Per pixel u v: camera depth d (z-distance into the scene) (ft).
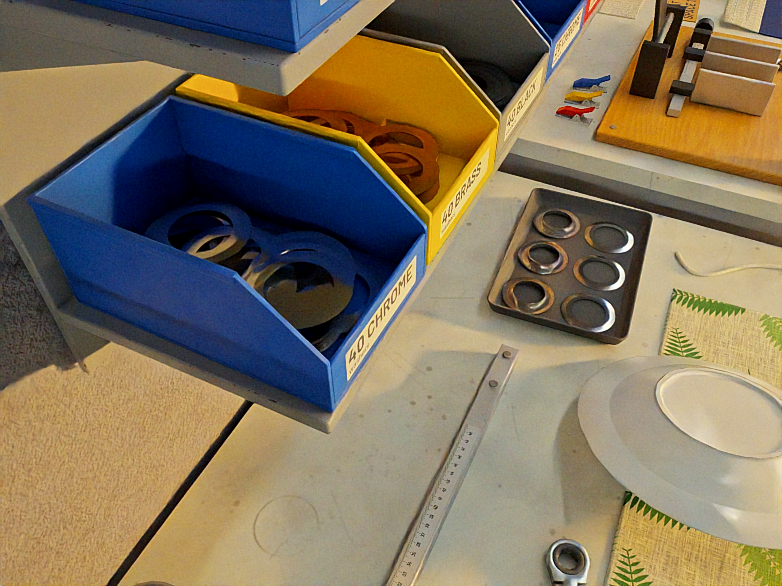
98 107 1.370
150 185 1.517
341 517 2.183
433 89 1.674
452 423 2.425
